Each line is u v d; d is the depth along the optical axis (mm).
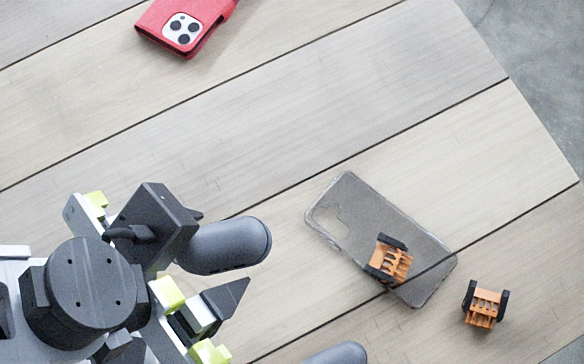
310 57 1016
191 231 527
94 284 463
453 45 1022
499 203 943
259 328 892
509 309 896
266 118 985
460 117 984
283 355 880
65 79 1008
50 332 464
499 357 876
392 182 954
